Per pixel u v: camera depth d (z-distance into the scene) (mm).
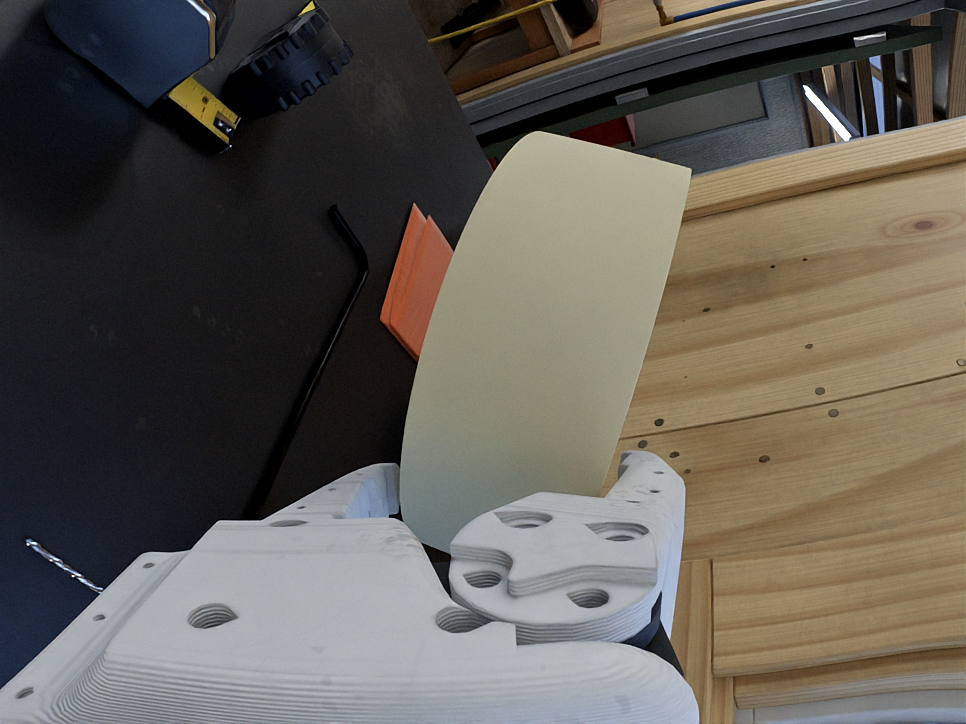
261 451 330
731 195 742
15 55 212
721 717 324
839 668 309
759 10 1414
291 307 377
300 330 382
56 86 231
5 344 199
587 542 53
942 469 369
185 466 278
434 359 106
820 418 463
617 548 51
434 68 669
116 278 258
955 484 355
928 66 2124
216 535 58
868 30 1581
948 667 275
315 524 63
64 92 235
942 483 361
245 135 360
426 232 559
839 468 420
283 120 399
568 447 102
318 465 372
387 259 497
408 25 625
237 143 352
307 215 409
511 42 2428
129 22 228
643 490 99
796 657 316
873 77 3357
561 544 53
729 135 5462
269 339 354
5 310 200
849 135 3428
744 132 5397
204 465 290
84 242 243
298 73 340
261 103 360
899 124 3071
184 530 268
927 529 329
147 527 249
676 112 5484
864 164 665
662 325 643
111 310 253
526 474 106
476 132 1829
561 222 108
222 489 297
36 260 217
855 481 404
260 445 330
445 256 584
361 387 431
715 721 323
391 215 516
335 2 487
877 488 390
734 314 605
